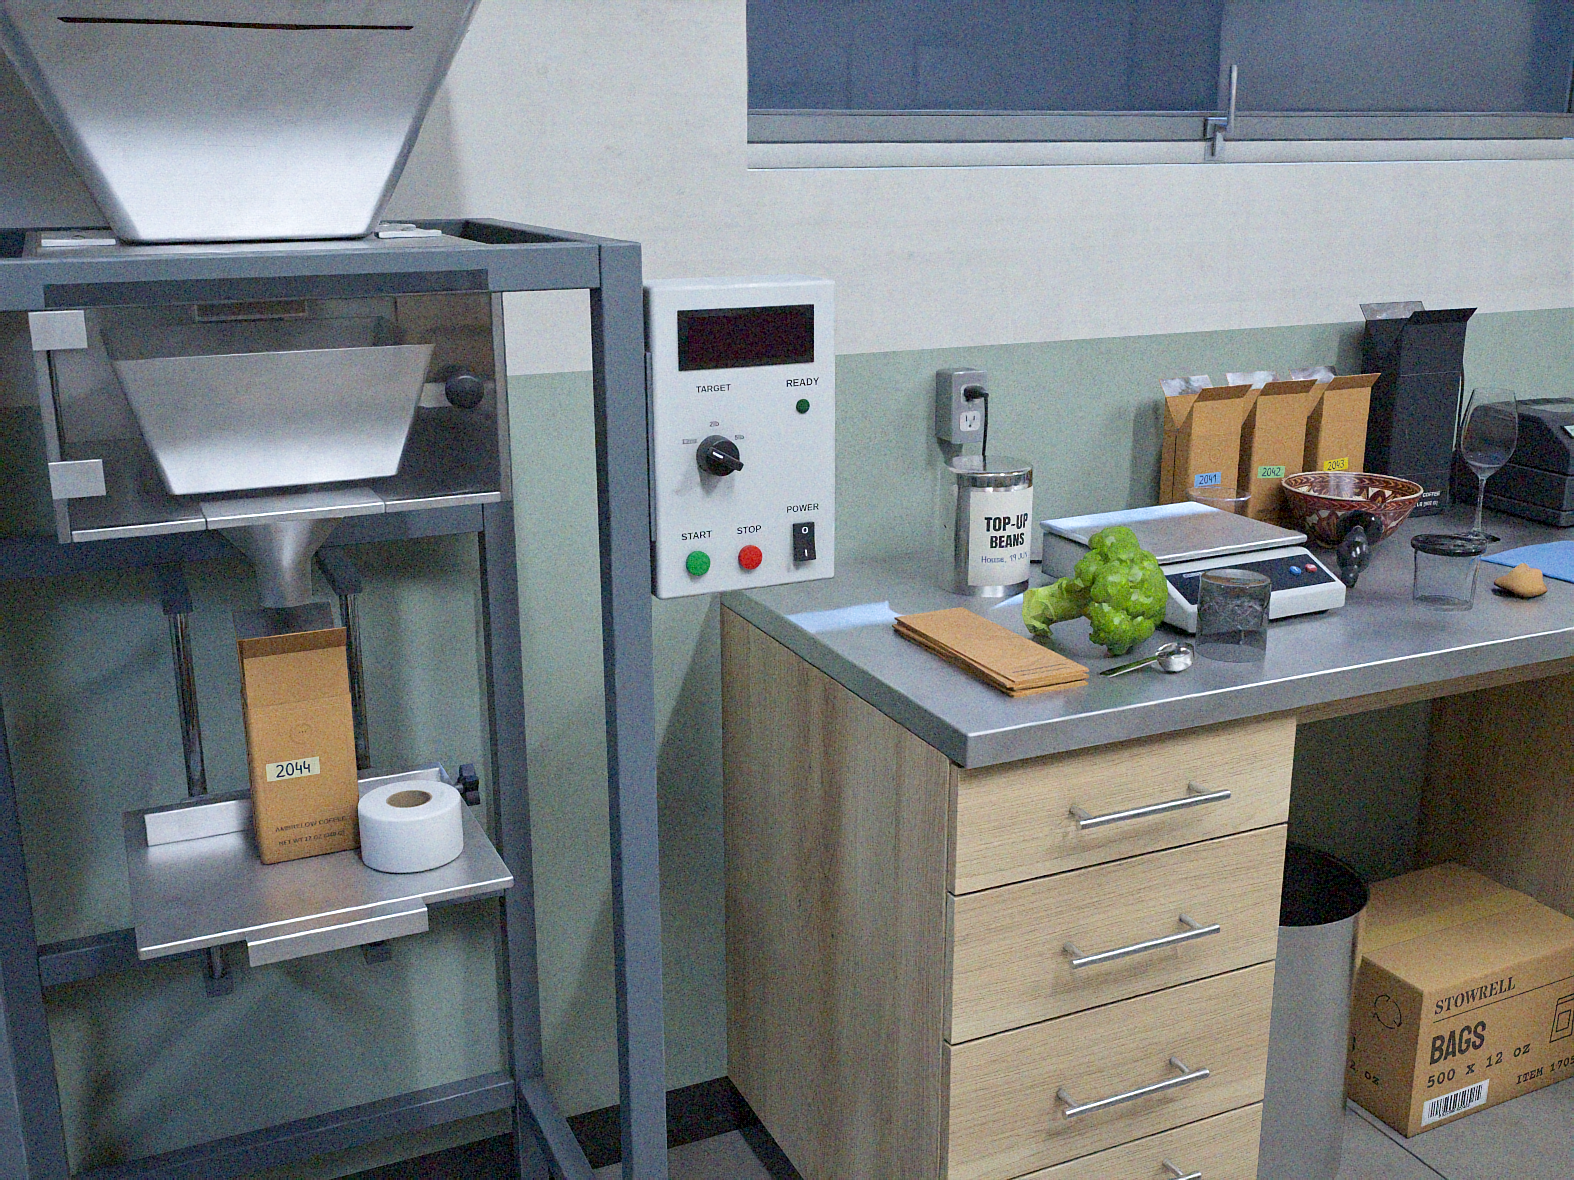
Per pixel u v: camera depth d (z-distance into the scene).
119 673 1.909
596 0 1.950
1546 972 2.490
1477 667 1.913
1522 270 2.713
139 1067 2.039
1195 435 2.336
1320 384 2.498
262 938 1.419
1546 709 2.656
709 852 2.318
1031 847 1.716
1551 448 2.455
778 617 2.037
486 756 2.134
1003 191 2.253
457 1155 2.266
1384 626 1.973
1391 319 2.526
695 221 2.073
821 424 1.545
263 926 1.439
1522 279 2.718
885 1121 1.915
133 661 1.913
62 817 1.923
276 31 1.326
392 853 1.531
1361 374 2.527
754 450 1.522
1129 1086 1.868
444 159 1.921
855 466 2.262
